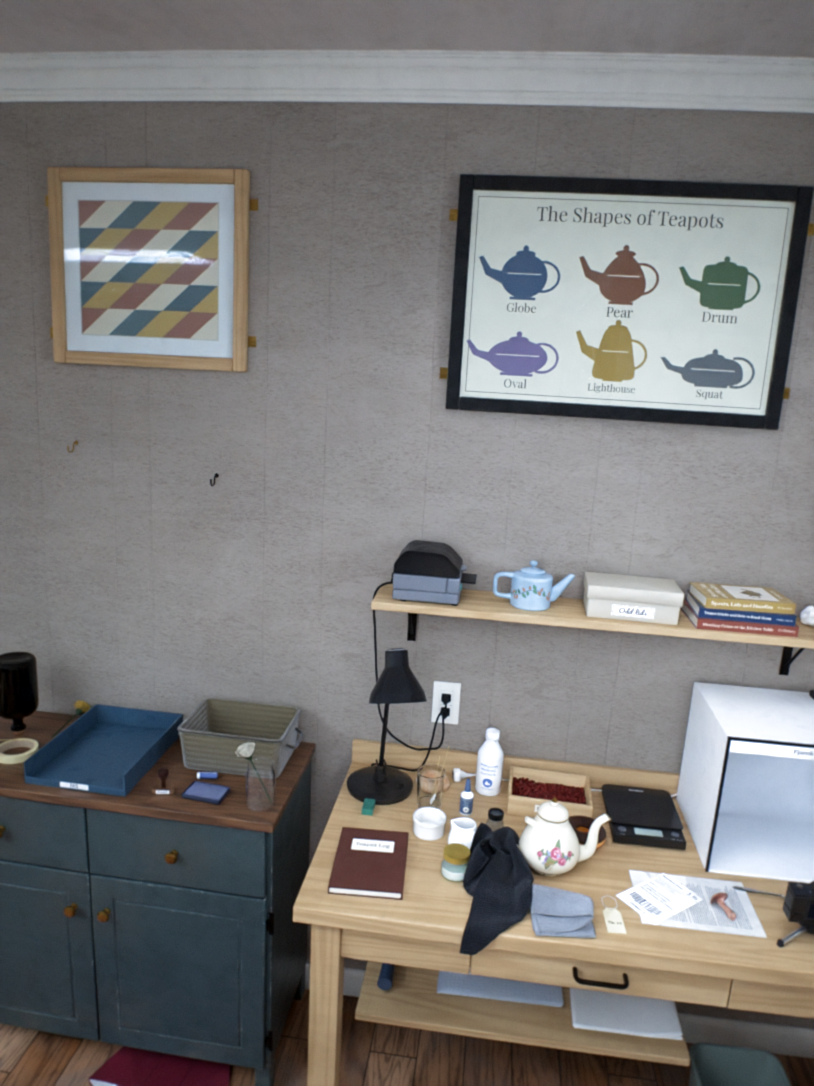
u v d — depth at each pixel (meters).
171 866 1.726
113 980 1.820
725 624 1.668
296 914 1.461
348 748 2.035
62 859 1.761
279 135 1.726
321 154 1.724
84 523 1.993
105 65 1.703
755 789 1.882
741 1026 2.056
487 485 1.838
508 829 1.676
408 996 1.792
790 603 1.656
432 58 1.611
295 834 1.919
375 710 2.001
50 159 1.802
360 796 1.831
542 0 1.359
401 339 1.790
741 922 1.475
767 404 1.698
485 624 1.913
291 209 1.758
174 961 1.783
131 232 1.803
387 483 1.868
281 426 1.871
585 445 1.788
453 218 1.716
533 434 1.798
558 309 1.719
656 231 1.658
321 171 1.731
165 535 1.971
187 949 1.771
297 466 1.887
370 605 1.941
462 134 1.677
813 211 1.620
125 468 1.946
